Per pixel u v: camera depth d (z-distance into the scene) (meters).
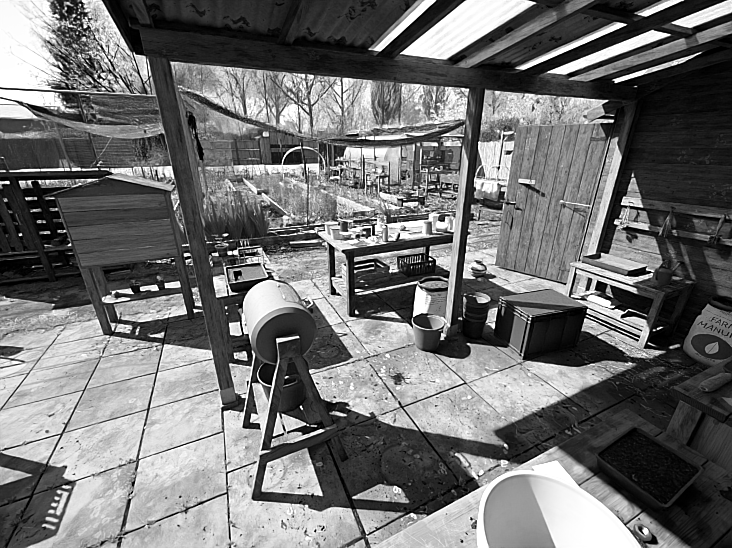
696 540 0.800
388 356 2.793
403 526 1.551
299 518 1.584
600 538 0.616
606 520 0.609
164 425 2.111
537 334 2.698
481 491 0.905
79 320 3.358
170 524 1.563
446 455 1.902
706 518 0.847
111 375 2.570
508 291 4.039
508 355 2.815
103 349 2.899
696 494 0.902
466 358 2.768
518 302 2.822
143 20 1.415
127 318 3.415
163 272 4.651
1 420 2.160
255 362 1.966
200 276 1.887
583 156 3.730
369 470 1.815
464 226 2.625
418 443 1.978
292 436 2.028
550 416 2.180
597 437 1.074
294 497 1.678
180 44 1.515
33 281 4.237
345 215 7.446
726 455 1.082
